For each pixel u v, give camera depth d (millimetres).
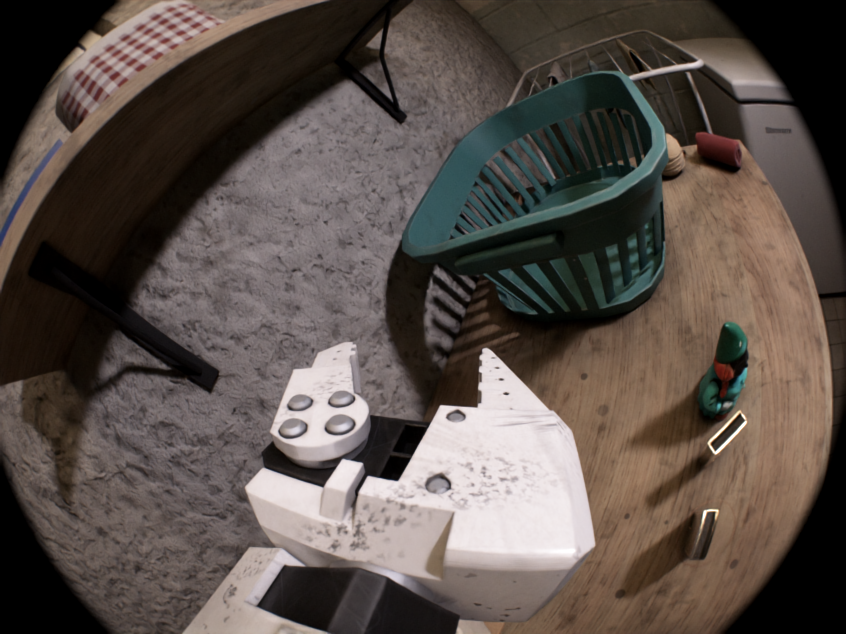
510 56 878
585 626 139
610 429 262
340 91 403
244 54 157
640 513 186
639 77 321
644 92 709
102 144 82
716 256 239
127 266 219
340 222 402
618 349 303
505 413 64
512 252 246
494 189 648
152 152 155
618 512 203
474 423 62
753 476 108
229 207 302
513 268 305
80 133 59
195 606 192
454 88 599
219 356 291
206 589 217
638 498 197
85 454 157
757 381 148
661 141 153
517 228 231
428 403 488
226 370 297
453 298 538
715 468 150
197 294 279
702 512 111
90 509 137
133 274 225
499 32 788
